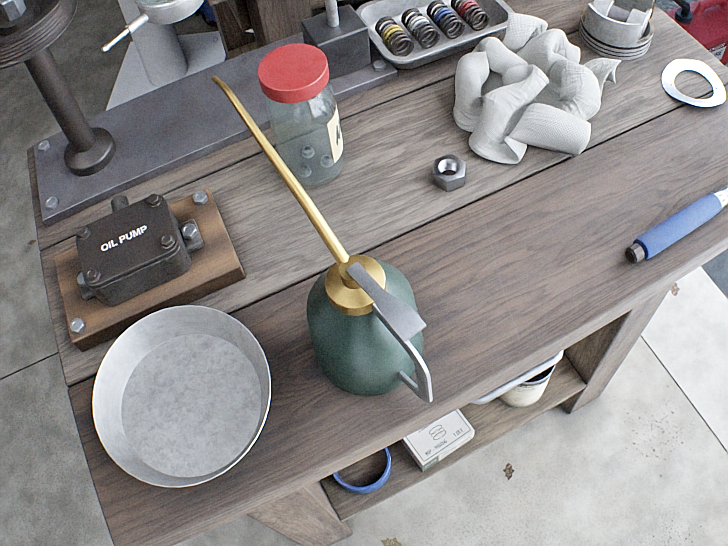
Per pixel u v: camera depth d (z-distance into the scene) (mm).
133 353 487
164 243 501
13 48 440
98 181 605
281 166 426
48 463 1219
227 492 447
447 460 1094
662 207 612
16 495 1165
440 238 588
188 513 435
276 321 535
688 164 645
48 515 1148
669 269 571
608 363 1134
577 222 600
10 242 1564
